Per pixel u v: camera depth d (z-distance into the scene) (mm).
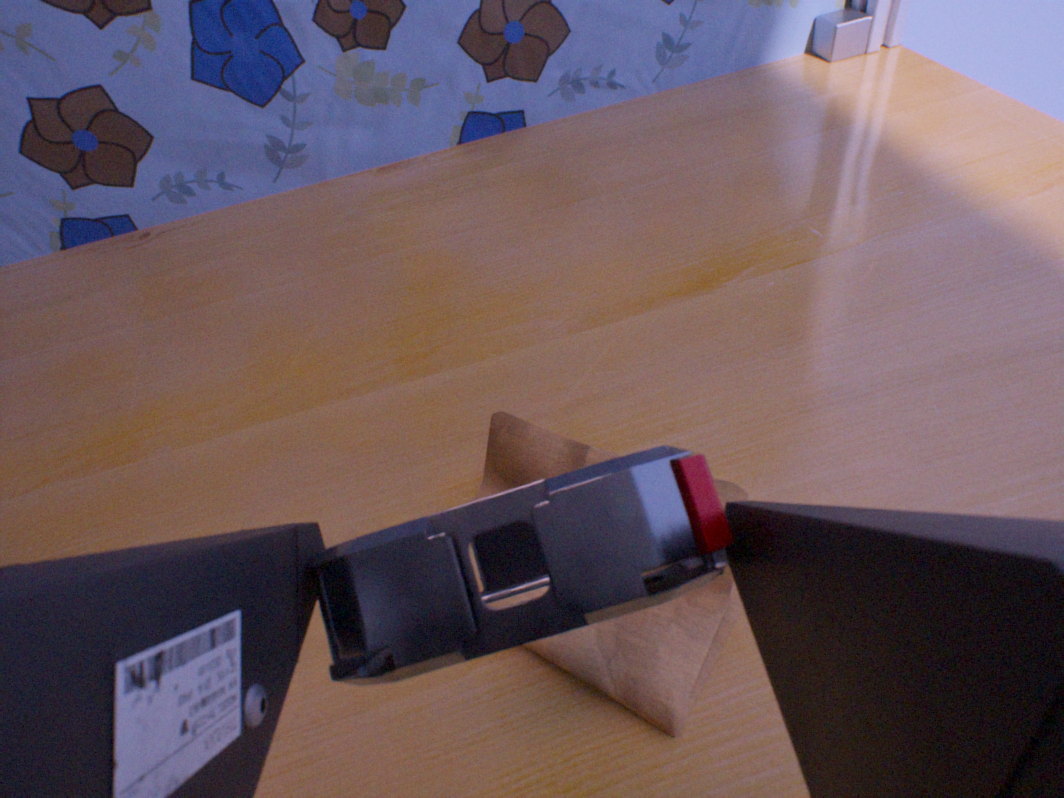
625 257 530
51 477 452
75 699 66
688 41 696
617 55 686
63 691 65
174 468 442
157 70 589
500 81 672
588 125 692
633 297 495
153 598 80
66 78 575
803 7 705
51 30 551
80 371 528
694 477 121
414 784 292
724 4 681
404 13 611
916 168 558
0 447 480
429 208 623
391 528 122
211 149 642
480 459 411
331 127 658
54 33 553
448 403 447
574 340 472
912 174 553
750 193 567
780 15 704
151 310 572
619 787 281
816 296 469
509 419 375
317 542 138
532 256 548
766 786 274
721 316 468
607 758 289
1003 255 471
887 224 512
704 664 308
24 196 626
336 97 642
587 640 307
